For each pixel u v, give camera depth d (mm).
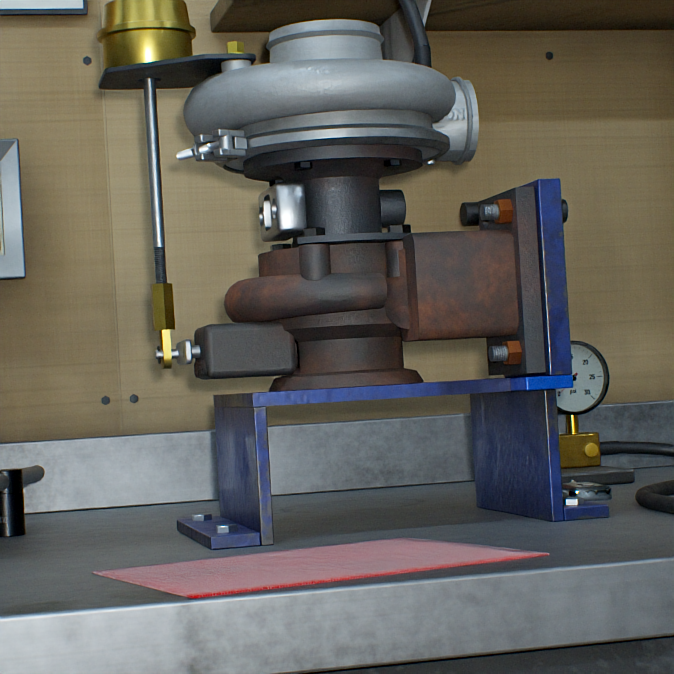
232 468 1035
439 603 750
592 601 767
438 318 961
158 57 1021
